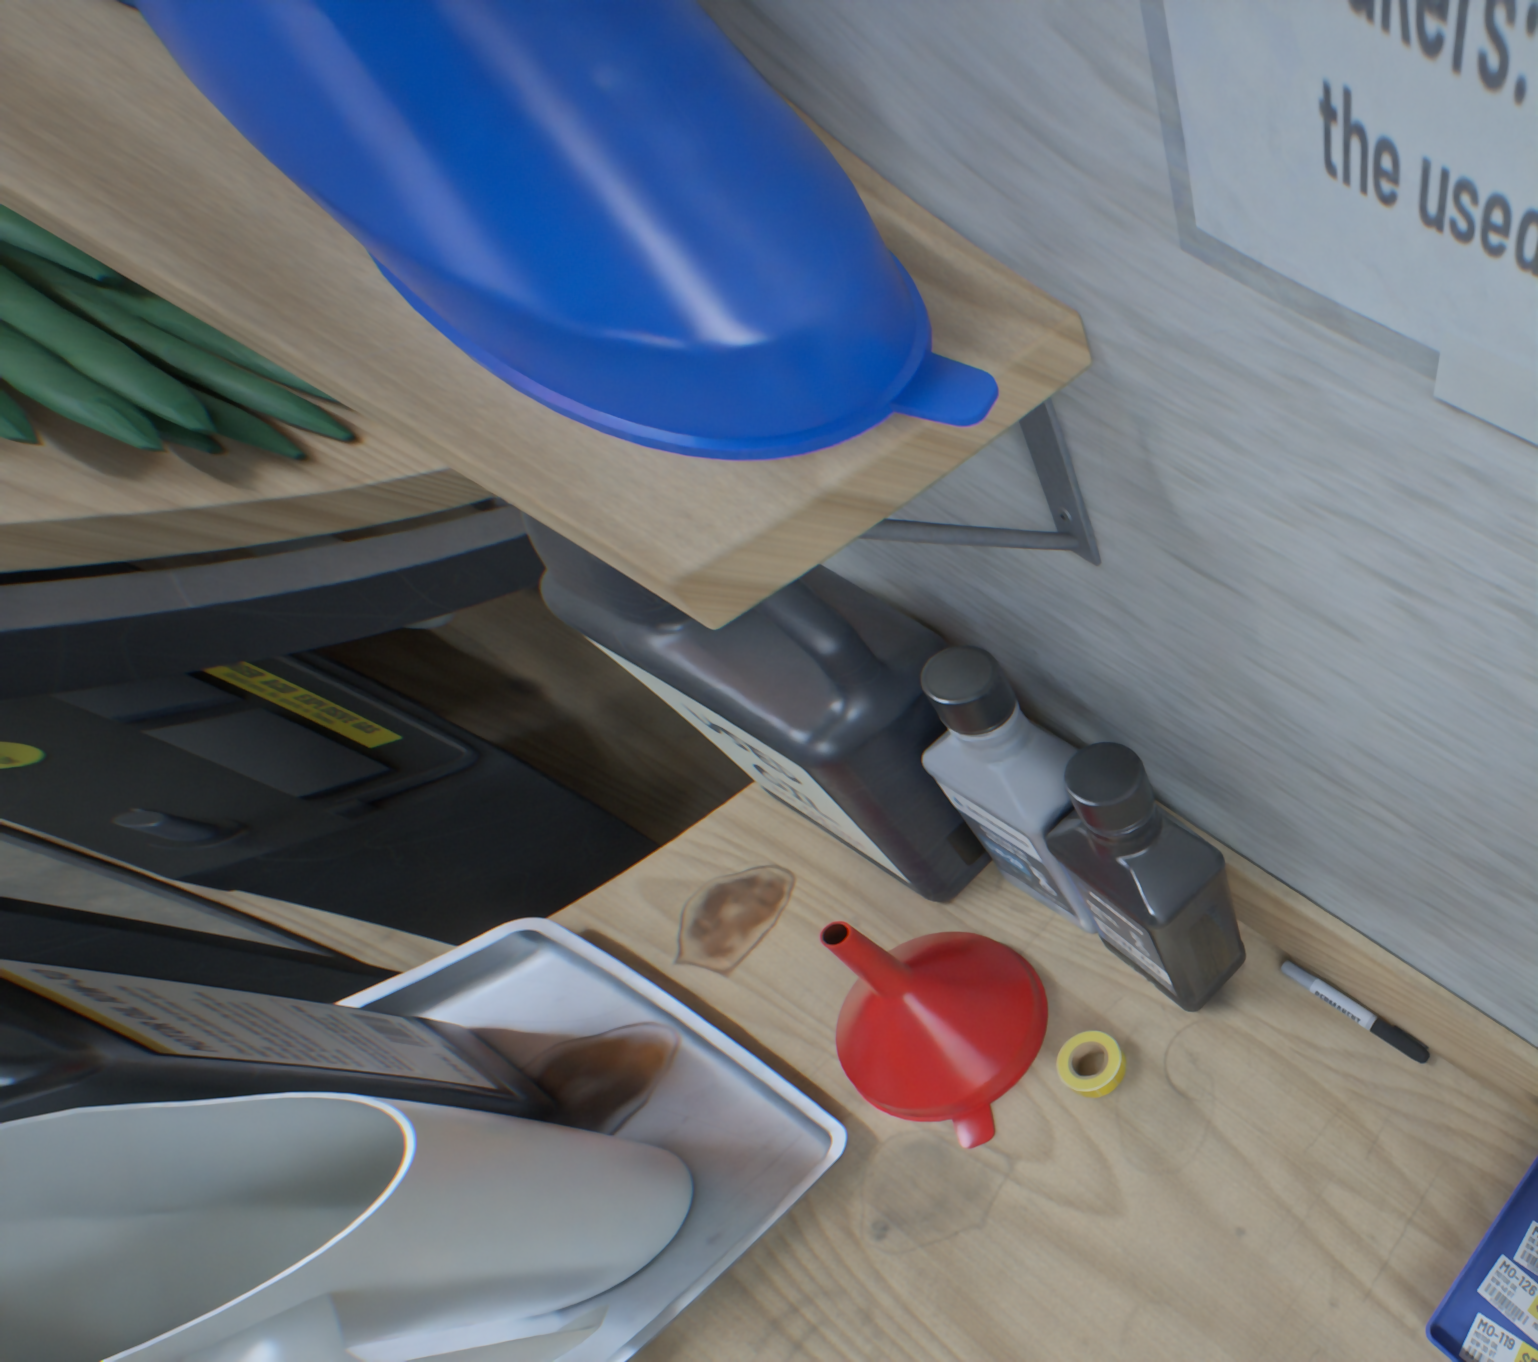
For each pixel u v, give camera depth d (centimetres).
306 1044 58.2
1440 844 46.2
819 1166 62.4
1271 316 28.3
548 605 59.9
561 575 58.0
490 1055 66.4
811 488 29.0
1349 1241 62.5
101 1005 55.2
